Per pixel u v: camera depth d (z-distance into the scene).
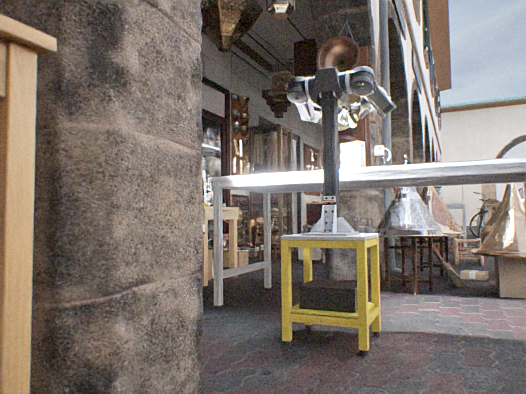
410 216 2.913
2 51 0.627
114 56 0.816
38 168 0.795
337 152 1.891
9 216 0.620
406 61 6.261
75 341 0.761
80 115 0.785
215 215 2.525
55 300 0.755
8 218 0.618
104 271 0.785
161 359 0.907
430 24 13.214
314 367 1.507
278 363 1.553
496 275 2.880
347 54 3.455
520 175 2.436
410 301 2.655
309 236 1.734
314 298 1.773
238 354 1.665
